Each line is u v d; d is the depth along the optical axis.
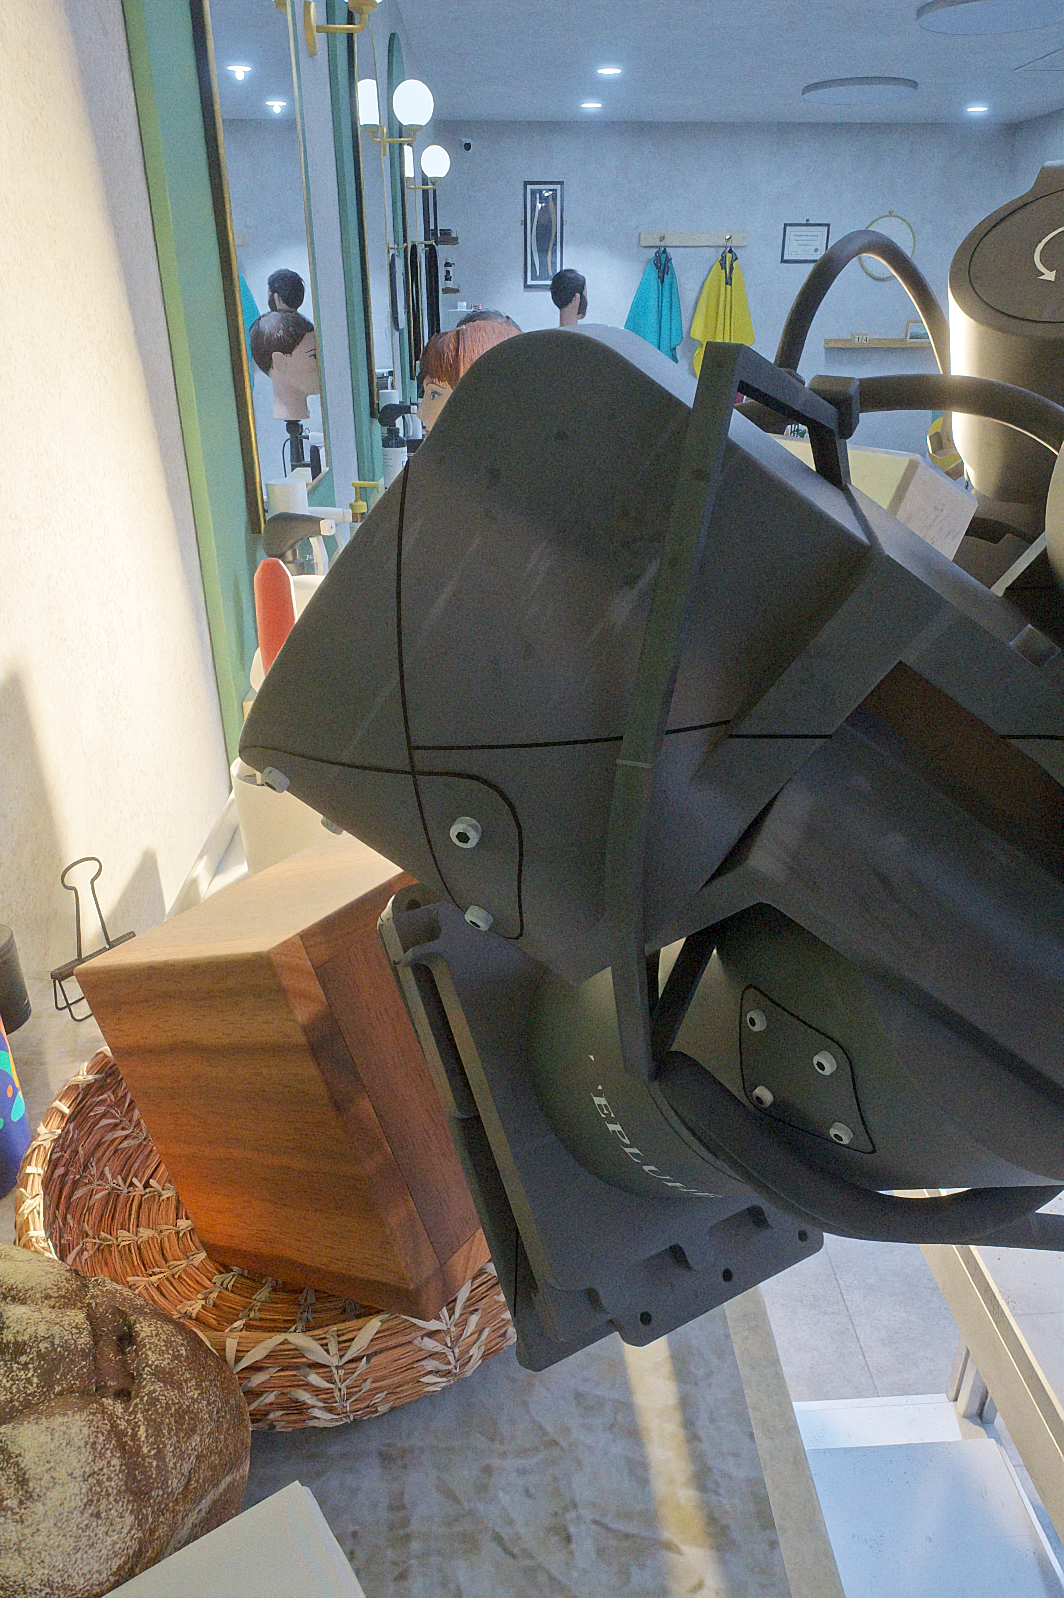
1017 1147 0.115
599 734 0.112
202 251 1.137
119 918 0.908
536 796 0.113
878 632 0.103
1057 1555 1.165
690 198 6.867
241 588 1.285
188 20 1.100
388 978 0.335
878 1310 1.449
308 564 1.347
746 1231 0.216
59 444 0.800
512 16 4.228
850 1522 0.958
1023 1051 0.115
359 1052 0.322
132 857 0.943
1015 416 0.173
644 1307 0.203
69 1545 0.251
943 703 0.129
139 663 0.971
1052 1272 0.477
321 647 0.110
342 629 0.110
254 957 0.309
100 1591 0.253
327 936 0.320
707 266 7.043
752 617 0.112
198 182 1.127
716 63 5.060
